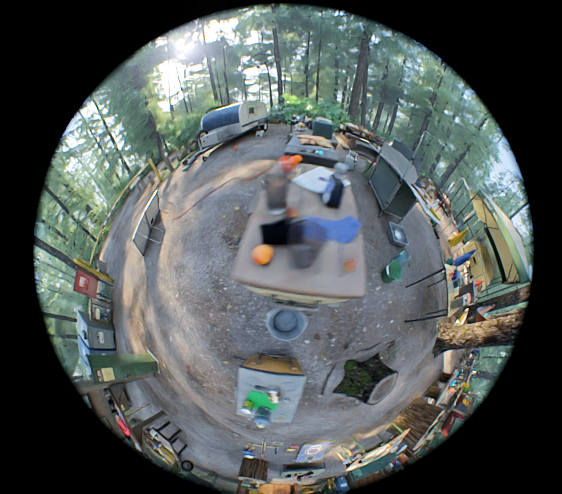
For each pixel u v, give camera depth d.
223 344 0.887
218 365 0.768
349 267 0.361
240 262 0.379
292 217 0.449
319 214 0.456
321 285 0.351
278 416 0.280
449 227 1.907
